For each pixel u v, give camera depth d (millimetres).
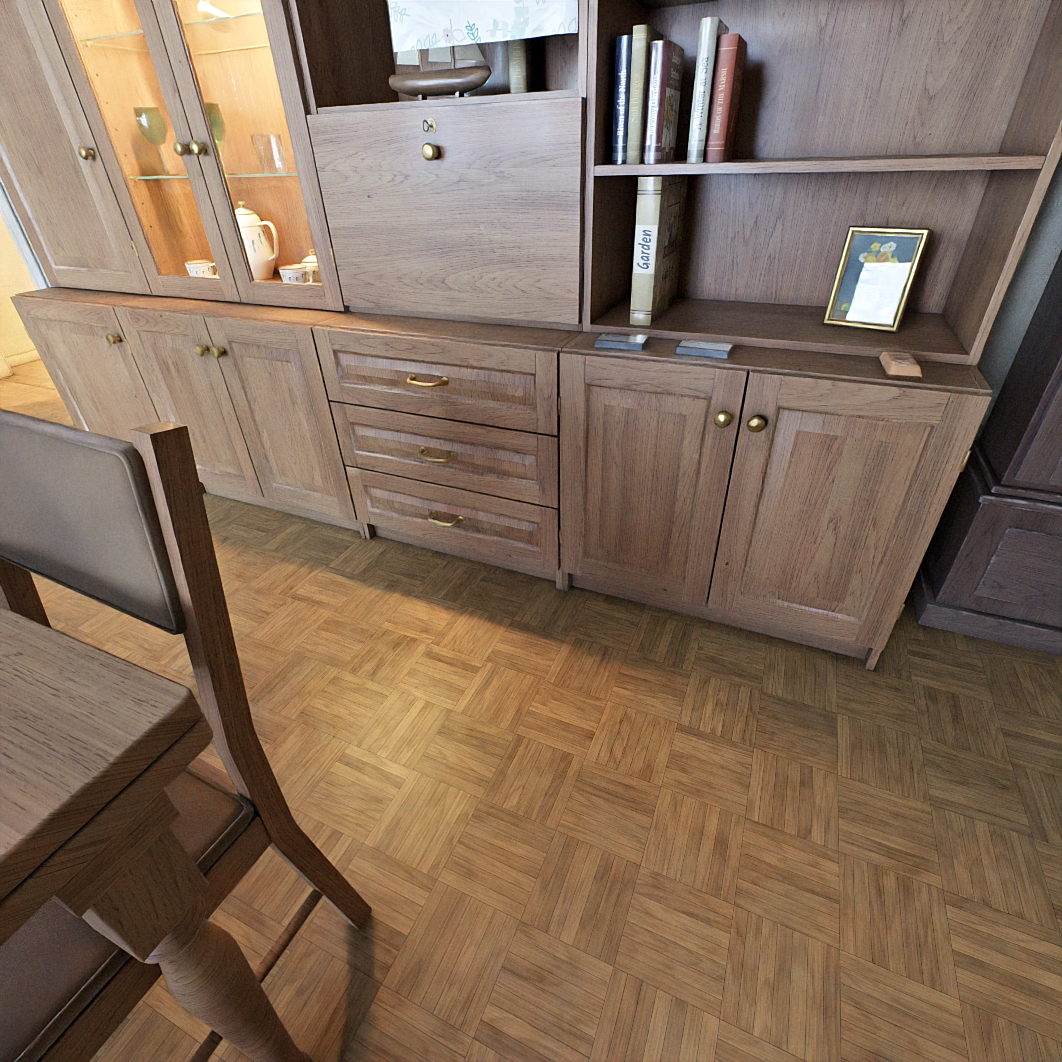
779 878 975
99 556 536
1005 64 1103
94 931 535
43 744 369
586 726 1243
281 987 865
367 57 1459
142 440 460
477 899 960
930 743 1185
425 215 1348
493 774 1152
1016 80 1108
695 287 1530
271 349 1593
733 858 1004
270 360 1608
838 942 895
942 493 1071
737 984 853
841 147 1263
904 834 1031
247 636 1506
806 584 1286
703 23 1031
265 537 1900
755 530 1276
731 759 1166
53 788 343
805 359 1141
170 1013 842
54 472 510
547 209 1230
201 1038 817
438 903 956
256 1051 648
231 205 1567
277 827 691
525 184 1222
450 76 1317
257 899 969
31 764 357
